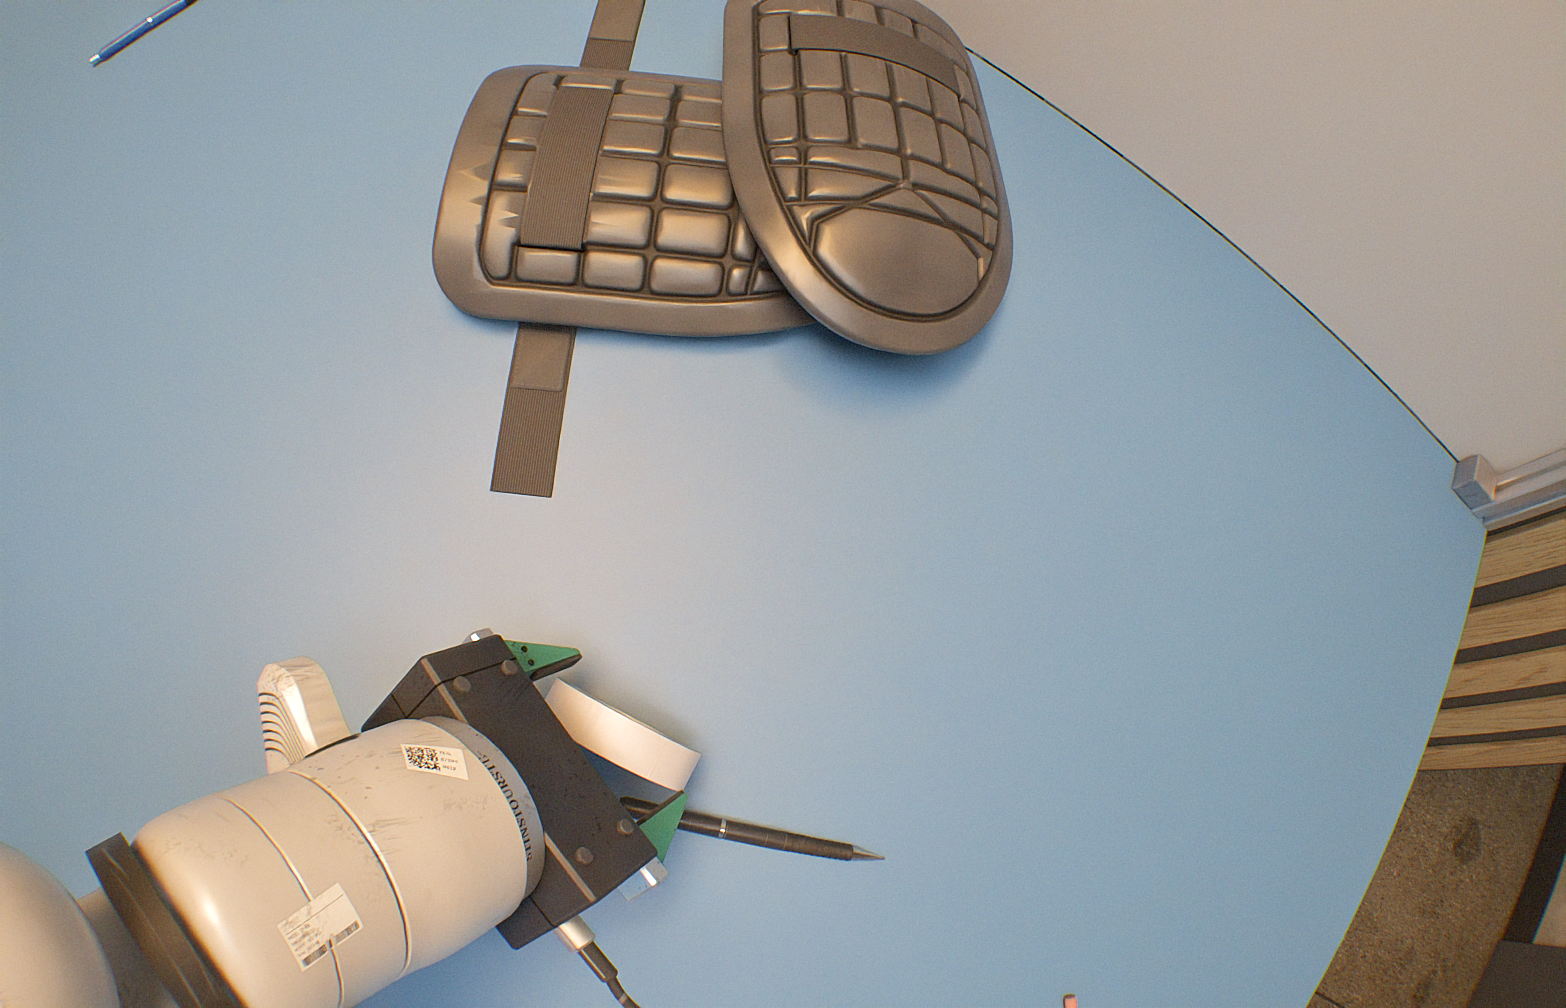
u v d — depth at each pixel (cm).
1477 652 87.3
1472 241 40.1
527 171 42.2
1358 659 47.6
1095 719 43.8
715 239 43.4
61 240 41.3
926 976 38.6
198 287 42.3
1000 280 45.1
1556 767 136.9
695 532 43.3
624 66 50.5
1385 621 48.7
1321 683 46.7
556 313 43.2
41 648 34.8
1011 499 46.6
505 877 22.6
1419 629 49.1
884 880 39.8
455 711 26.0
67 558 36.5
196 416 40.3
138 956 14.4
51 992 8.7
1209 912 41.5
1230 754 44.4
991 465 46.9
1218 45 42.9
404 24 49.4
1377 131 39.8
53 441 38.0
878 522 45.0
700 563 42.9
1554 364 40.9
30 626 34.9
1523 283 39.0
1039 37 51.1
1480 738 99.6
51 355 39.3
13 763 32.3
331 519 40.3
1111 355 50.3
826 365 47.0
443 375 43.4
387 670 38.8
